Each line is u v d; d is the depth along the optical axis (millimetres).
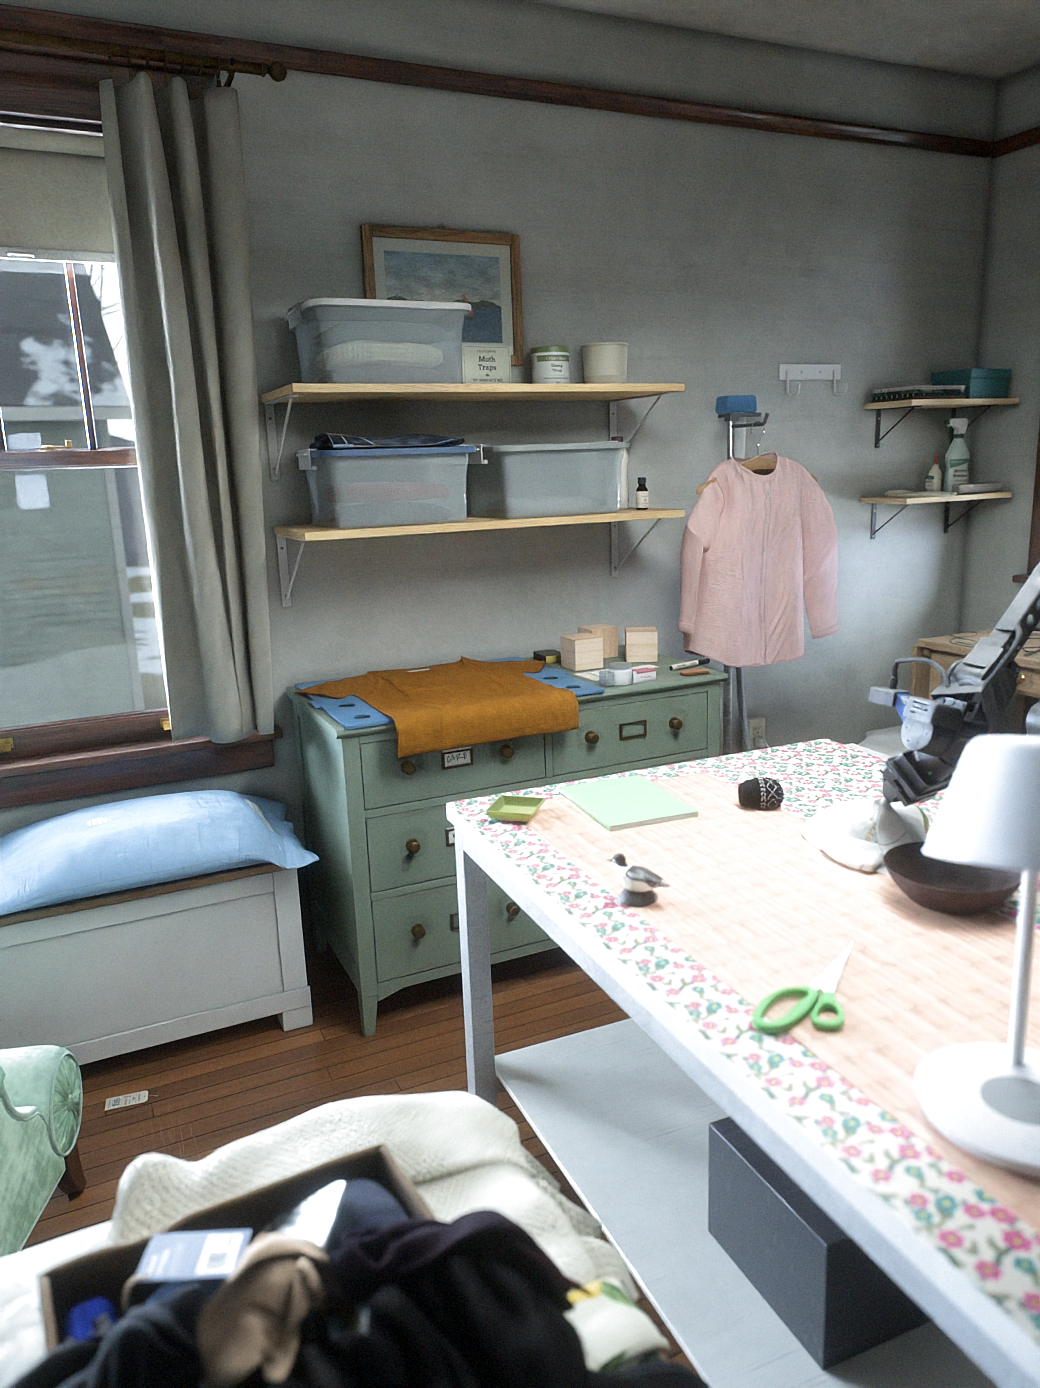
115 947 2317
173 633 2561
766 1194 1364
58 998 2284
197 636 2489
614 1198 1603
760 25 2939
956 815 860
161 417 2450
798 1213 1306
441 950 2546
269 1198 972
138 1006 2367
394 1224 888
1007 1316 728
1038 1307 734
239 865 2347
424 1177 1083
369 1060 2401
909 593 3748
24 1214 1737
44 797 2572
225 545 2461
